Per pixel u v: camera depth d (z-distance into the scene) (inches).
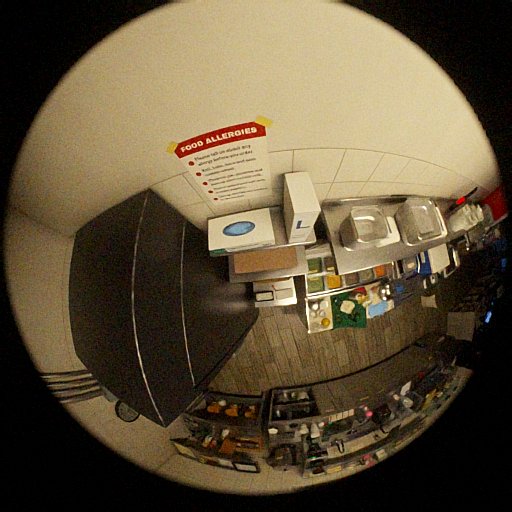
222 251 21.82
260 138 11.06
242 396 61.64
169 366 10.44
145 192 12.80
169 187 15.37
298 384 60.60
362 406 24.81
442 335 29.57
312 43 2.84
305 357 66.49
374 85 4.50
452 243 35.06
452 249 33.86
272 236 19.70
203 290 22.70
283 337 72.68
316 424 26.00
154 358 9.13
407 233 16.27
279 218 23.13
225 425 30.59
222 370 69.77
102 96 2.93
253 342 74.04
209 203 20.03
